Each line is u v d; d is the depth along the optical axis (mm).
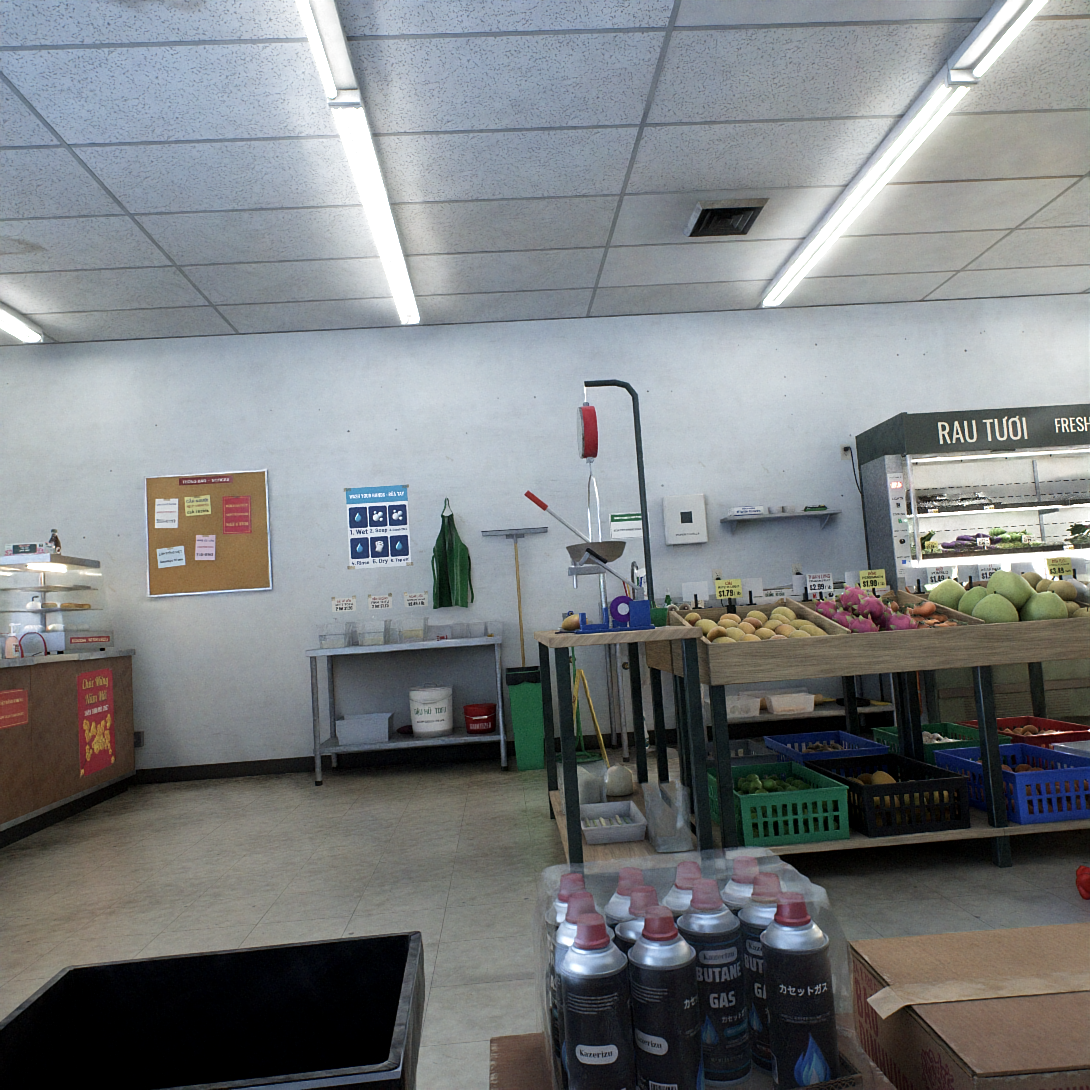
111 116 3400
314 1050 991
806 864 2994
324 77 3099
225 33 2976
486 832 3754
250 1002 993
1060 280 5987
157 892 3190
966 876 2757
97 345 5891
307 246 4661
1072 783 2866
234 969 997
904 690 3409
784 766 3315
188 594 5765
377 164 3789
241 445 5884
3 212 4083
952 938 1113
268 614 5799
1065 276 5915
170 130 3520
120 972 987
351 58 3127
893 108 3718
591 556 2934
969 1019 901
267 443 5895
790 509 5915
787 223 4784
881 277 5700
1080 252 5496
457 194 4207
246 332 5921
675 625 3295
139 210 4151
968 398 6181
